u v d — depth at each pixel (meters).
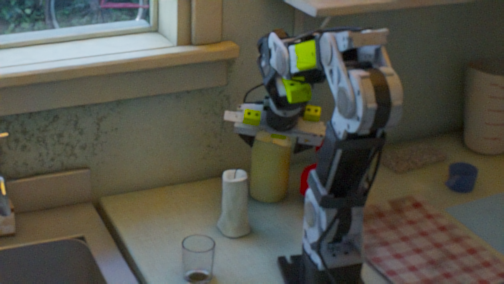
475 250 1.324
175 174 1.630
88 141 1.549
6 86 1.424
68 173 1.540
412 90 1.741
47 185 1.535
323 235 1.174
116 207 1.551
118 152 1.576
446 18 1.706
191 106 1.589
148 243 1.426
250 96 1.620
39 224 1.498
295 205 1.531
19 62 1.472
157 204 1.557
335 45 1.090
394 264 1.308
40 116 1.504
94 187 1.586
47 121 1.512
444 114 1.794
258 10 1.562
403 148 1.741
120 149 1.575
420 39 1.702
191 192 1.598
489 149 1.682
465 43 1.746
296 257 1.343
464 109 1.718
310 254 1.224
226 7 1.540
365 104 1.031
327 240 1.199
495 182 1.567
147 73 1.520
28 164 1.529
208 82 1.564
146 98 1.555
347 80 1.060
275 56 1.311
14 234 1.456
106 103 1.534
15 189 1.519
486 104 1.652
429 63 1.731
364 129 1.055
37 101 1.475
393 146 1.753
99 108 1.533
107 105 1.536
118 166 1.586
